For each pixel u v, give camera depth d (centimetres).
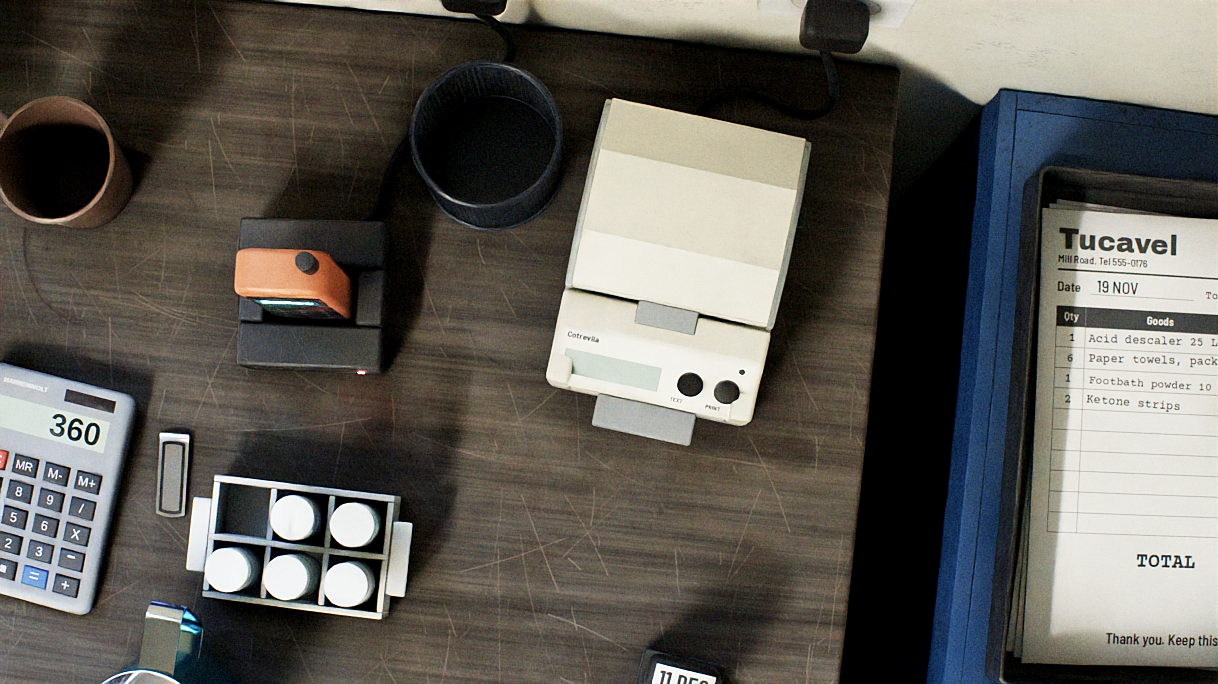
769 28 130.6
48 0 136.2
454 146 135.2
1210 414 136.2
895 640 160.0
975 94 142.6
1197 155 138.6
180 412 133.7
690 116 126.2
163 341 134.1
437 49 135.9
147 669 121.9
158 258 134.6
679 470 133.6
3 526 131.5
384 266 131.0
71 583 131.1
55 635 132.4
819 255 134.8
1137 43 122.7
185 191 135.0
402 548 129.1
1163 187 135.1
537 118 135.4
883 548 173.7
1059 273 137.0
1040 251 137.2
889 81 135.9
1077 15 118.1
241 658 132.3
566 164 135.3
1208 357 136.5
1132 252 137.1
